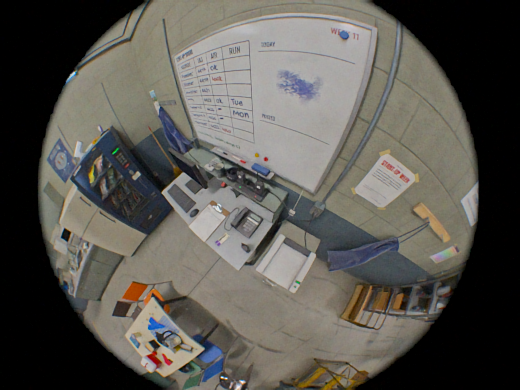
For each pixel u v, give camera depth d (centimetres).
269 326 106.4
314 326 99.0
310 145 52.4
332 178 59.0
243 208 100.9
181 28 23.5
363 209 57.0
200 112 79.8
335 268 96.5
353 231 74.5
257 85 43.7
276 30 20.0
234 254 84.7
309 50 22.3
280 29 19.1
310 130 47.0
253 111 56.2
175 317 101.8
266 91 44.1
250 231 92.1
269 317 115.2
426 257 28.6
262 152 75.5
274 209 83.7
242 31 23.6
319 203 76.6
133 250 150.2
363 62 15.7
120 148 87.9
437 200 17.8
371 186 45.4
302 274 79.1
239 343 87.9
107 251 103.1
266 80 39.9
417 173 24.0
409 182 28.9
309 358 60.5
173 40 32.2
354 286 125.6
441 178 13.7
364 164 42.0
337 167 52.7
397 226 44.1
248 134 70.9
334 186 59.2
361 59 15.3
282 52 27.1
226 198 112.7
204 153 121.1
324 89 31.1
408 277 50.8
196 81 56.9
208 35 27.3
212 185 121.7
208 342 64.6
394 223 45.0
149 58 50.8
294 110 44.4
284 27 17.9
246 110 58.0
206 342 64.1
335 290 128.5
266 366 57.9
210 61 41.5
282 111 47.9
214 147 110.2
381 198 44.5
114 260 117.4
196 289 136.1
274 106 48.1
